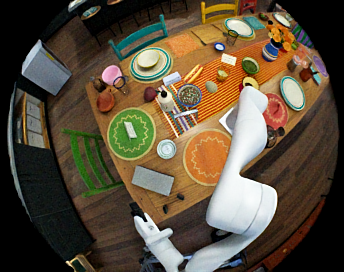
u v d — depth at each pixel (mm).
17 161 831
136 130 816
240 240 192
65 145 1656
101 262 1318
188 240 1345
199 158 764
